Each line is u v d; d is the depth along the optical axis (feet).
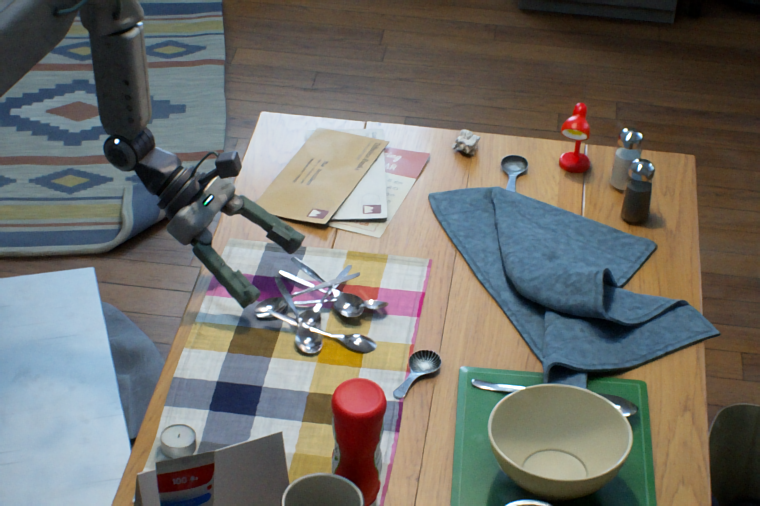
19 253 10.606
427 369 6.068
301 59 12.948
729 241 11.107
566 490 5.302
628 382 6.029
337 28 13.400
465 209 6.933
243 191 7.003
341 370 6.045
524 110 12.434
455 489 5.530
